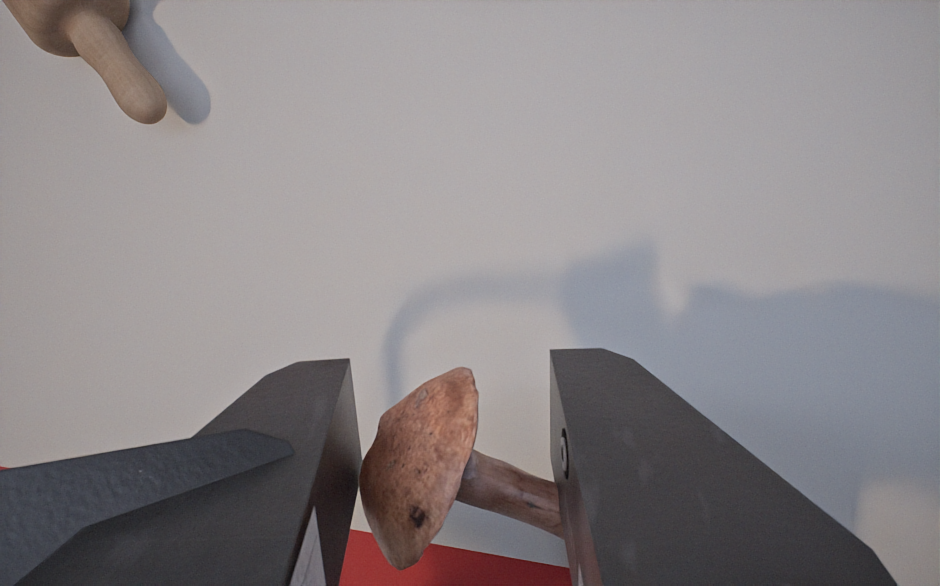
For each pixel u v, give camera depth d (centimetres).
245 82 30.8
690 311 25.5
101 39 29.7
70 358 35.5
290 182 30.5
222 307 32.2
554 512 14.1
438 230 28.4
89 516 10.5
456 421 13.0
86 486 10.6
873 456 23.9
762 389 24.9
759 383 24.9
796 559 9.3
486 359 28.2
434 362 29.0
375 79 28.7
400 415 14.2
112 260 34.1
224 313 32.2
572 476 11.7
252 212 31.2
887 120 22.9
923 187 22.8
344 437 13.8
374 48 28.6
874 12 22.8
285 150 30.4
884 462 23.9
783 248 24.3
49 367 36.1
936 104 22.5
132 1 32.4
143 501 10.8
